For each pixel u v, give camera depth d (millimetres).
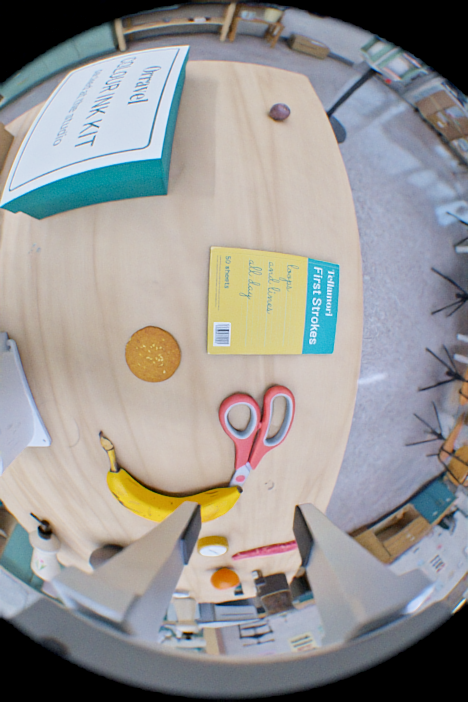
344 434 238
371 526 1906
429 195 1033
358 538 1711
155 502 194
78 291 160
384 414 1386
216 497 204
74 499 208
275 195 166
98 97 63
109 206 147
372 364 1249
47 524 206
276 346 191
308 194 169
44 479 195
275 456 228
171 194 154
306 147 154
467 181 1036
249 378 201
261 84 121
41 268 147
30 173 75
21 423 147
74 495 206
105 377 181
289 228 175
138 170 104
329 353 201
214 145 145
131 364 178
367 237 1052
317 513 75
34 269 146
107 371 180
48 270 149
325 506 275
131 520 227
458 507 1498
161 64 58
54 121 61
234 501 206
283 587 293
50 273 151
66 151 78
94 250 154
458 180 1020
